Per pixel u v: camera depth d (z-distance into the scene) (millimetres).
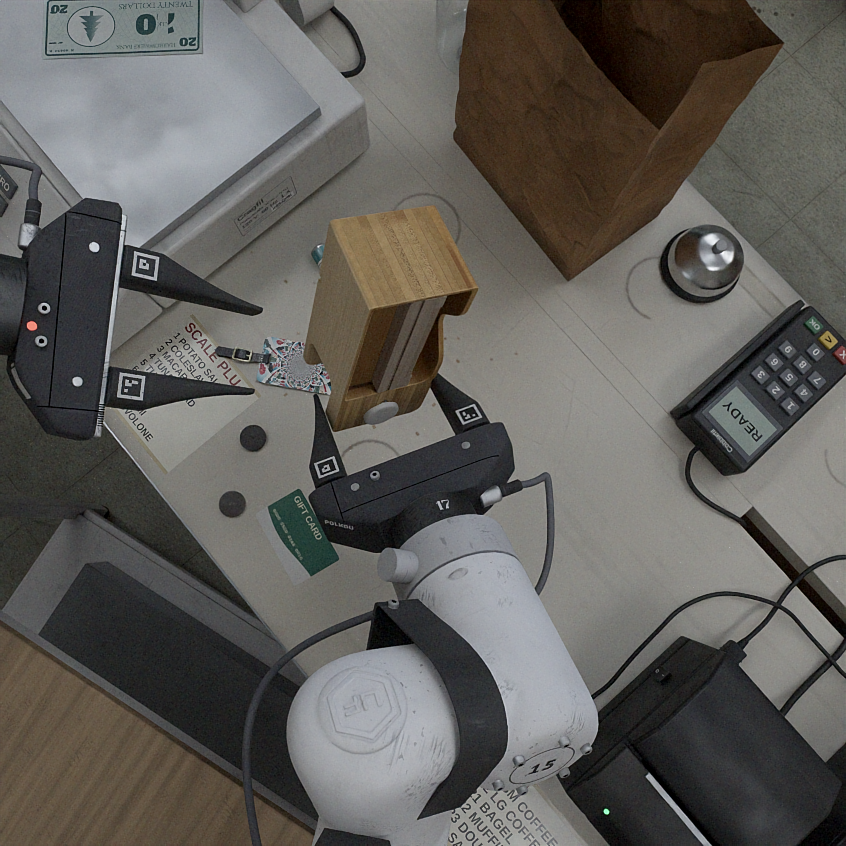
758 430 744
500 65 647
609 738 672
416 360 514
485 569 408
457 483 471
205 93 723
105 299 427
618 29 690
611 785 630
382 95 854
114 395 433
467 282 460
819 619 764
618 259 823
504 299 817
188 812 774
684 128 617
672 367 805
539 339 810
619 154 577
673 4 608
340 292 472
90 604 1422
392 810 336
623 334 811
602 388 802
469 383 803
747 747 618
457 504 457
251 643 1508
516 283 820
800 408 756
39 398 406
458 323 813
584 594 769
